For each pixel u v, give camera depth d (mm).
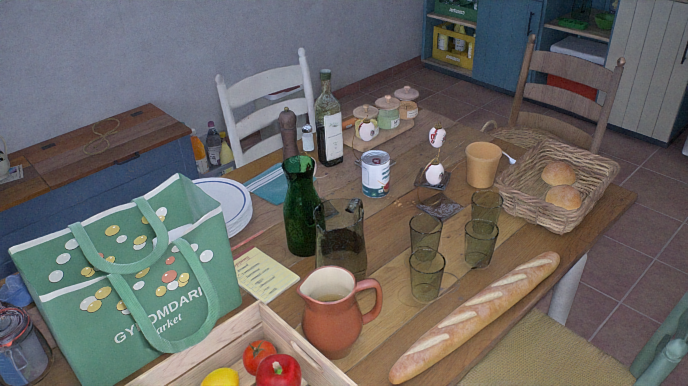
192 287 1044
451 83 3928
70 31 2370
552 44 3461
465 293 1156
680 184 2765
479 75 3763
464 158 1615
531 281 1130
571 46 3345
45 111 2432
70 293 846
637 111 3041
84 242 895
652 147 3084
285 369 906
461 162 1596
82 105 2542
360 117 1646
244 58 3083
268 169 1597
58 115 2481
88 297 884
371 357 1027
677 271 2237
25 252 936
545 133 2007
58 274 1001
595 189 1444
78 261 1020
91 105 2573
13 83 2290
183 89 2889
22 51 2265
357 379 987
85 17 2391
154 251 905
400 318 1105
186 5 2707
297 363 918
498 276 1195
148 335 852
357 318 983
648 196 2688
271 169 1593
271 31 3138
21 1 2185
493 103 3630
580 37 3669
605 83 1866
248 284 1192
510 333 1450
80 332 898
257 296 1161
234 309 1142
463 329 1024
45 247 956
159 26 2653
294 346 957
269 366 909
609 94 1845
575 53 3280
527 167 1472
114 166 2324
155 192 1060
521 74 2076
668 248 2359
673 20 2700
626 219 2542
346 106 3671
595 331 1996
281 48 3240
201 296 1066
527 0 3257
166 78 2794
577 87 3370
